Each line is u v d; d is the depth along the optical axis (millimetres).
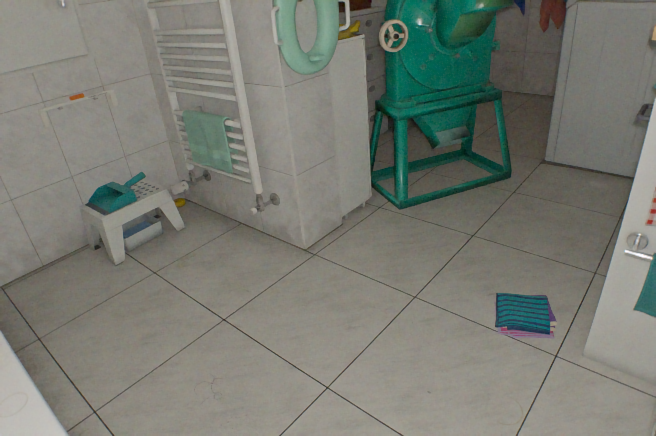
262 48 1422
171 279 1667
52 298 1621
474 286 1474
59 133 1740
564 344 1214
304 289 1544
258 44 1426
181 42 1550
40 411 496
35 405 504
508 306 1331
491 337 1267
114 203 1741
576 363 1152
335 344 1302
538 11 3156
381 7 2520
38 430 473
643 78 1840
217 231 1960
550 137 2224
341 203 1881
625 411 1009
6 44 1502
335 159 1756
